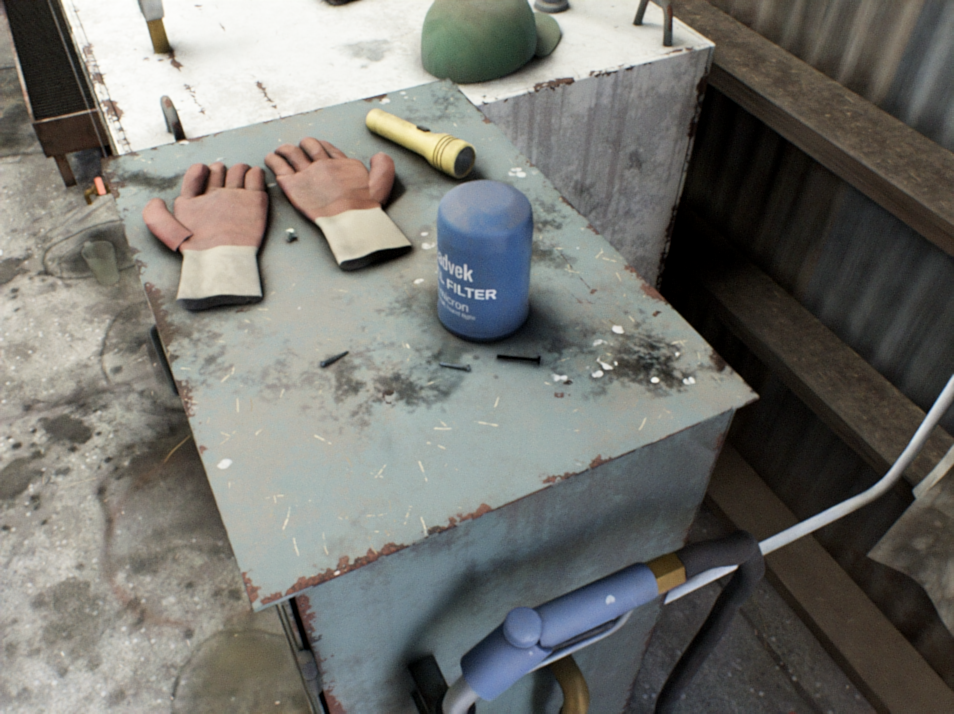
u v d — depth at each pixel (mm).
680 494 890
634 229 1608
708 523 2036
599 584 775
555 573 878
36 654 1796
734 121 1748
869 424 1514
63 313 2535
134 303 2569
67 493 2083
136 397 2303
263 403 763
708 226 1919
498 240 732
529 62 1341
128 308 2553
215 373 788
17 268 2679
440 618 824
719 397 772
